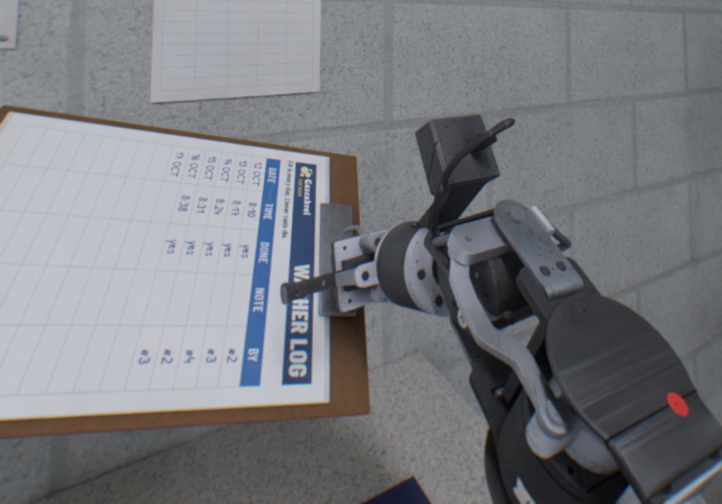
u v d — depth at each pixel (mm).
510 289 260
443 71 844
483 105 885
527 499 214
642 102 1118
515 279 263
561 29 997
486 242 259
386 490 544
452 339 825
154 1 622
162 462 582
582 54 1025
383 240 356
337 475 565
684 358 1147
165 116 624
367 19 776
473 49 880
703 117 1240
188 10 641
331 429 631
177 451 597
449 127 314
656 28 1160
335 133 738
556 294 235
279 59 698
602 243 1025
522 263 269
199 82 643
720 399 1213
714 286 1226
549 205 954
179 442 612
